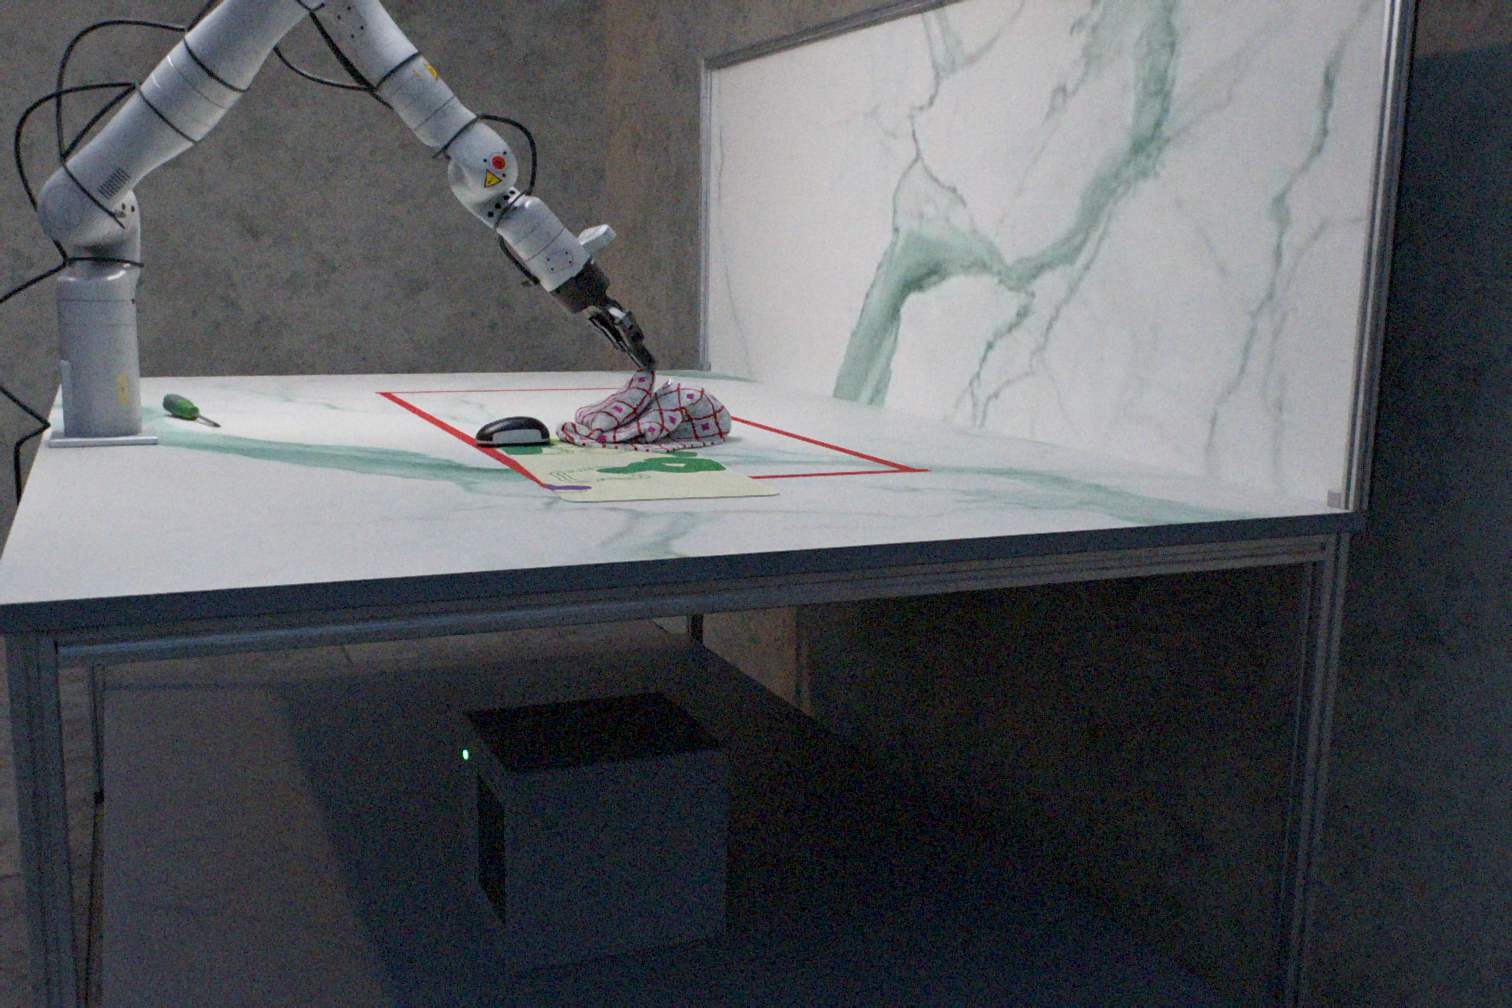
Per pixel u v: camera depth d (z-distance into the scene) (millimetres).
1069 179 1985
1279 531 1495
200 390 2568
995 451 1959
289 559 1194
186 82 1739
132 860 2039
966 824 2229
